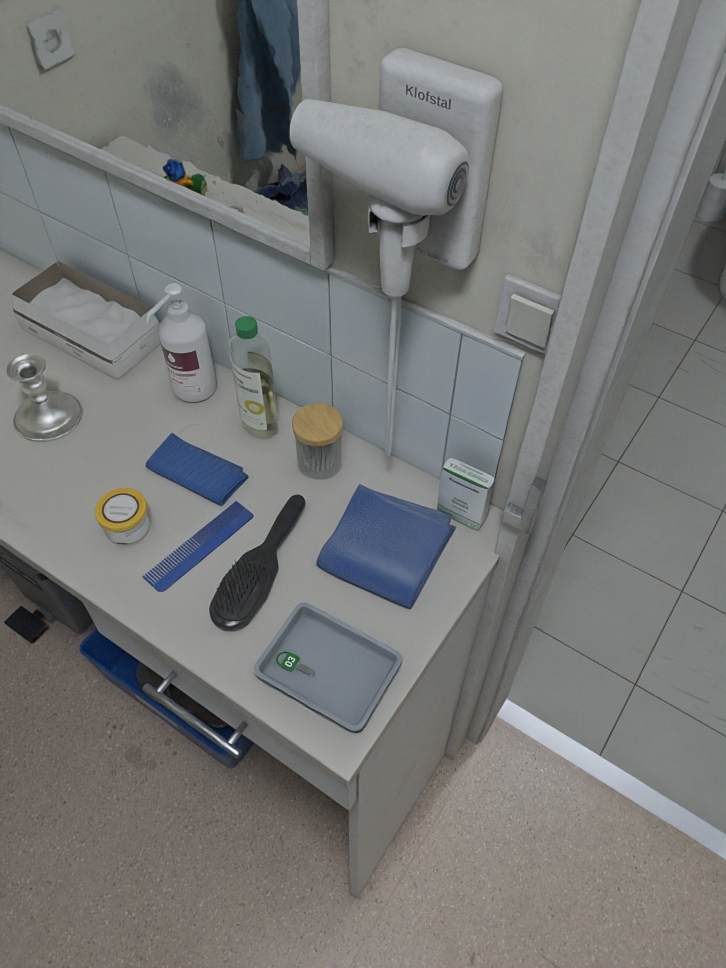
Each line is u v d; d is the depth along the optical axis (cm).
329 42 83.2
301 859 170.1
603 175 67.8
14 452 125.9
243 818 174.9
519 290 89.3
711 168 80.6
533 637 200.3
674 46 60.6
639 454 235.5
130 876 168.1
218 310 126.8
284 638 106.5
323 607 110.1
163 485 122.3
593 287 76.1
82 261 140.8
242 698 102.3
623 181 67.2
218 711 115.6
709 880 168.6
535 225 83.6
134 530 113.6
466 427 111.0
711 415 244.7
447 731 166.3
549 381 86.9
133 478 123.0
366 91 84.6
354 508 117.4
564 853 171.2
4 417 130.1
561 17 68.6
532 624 155.1
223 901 165.4
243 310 122.8
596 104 71.7
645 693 192.0
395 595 109.0
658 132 69.0
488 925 163.2
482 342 98.1
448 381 106.7
